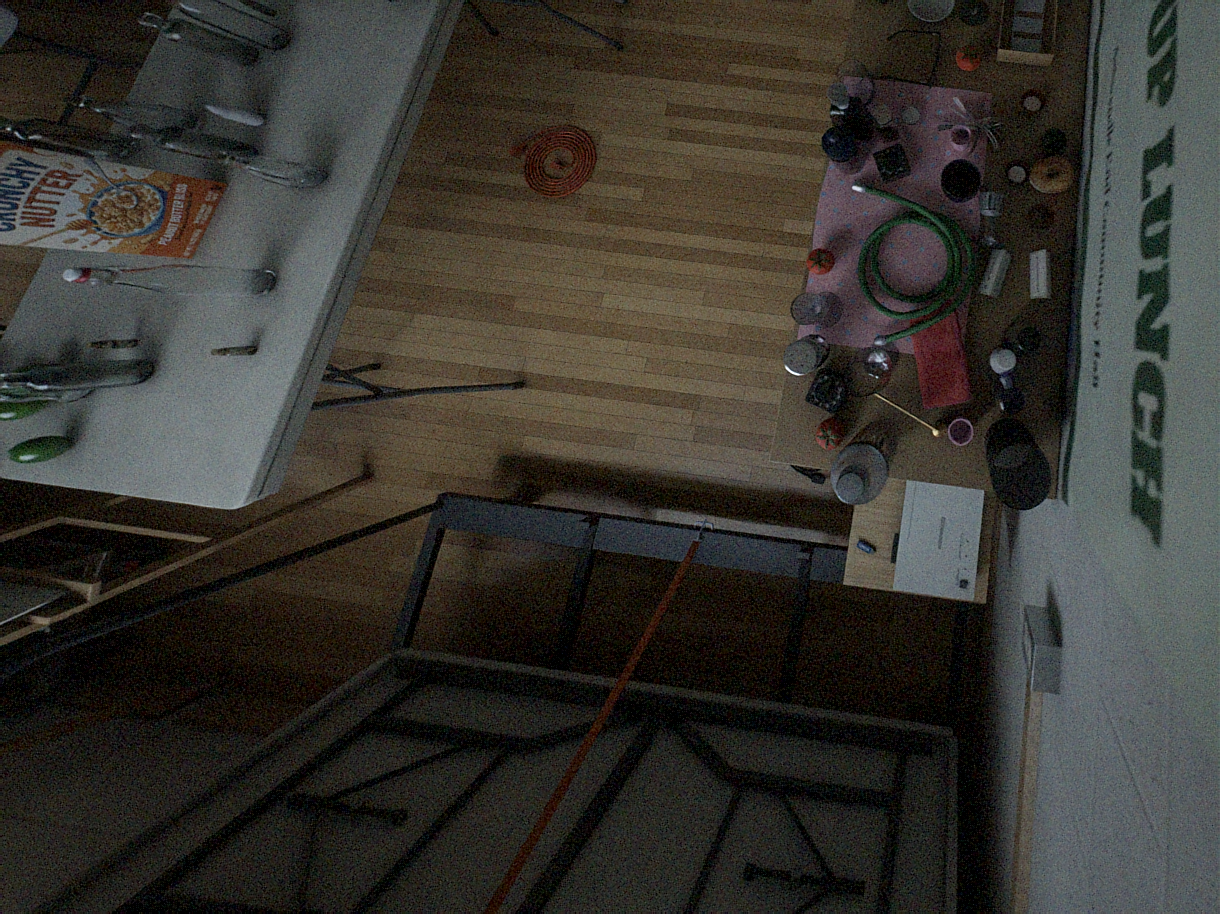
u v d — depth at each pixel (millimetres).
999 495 759
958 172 1023
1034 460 893
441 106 2068
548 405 1814
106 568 1590
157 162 1238
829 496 1748
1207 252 400
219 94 1277
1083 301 761
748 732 1389
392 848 1054
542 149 2019
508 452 1780
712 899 1035
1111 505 553
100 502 1493
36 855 1168
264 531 1726
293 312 1158
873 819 1215
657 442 1787
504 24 2150
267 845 1035
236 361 1135
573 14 2160
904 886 1094
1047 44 1126
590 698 1410
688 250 1937
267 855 1020
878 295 1005
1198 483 367
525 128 2047
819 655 1645
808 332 989
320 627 1664
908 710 1612
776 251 1936
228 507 1070
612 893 1025
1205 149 424
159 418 1108
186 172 1232
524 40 2133
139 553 1660
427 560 1552
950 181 1043
